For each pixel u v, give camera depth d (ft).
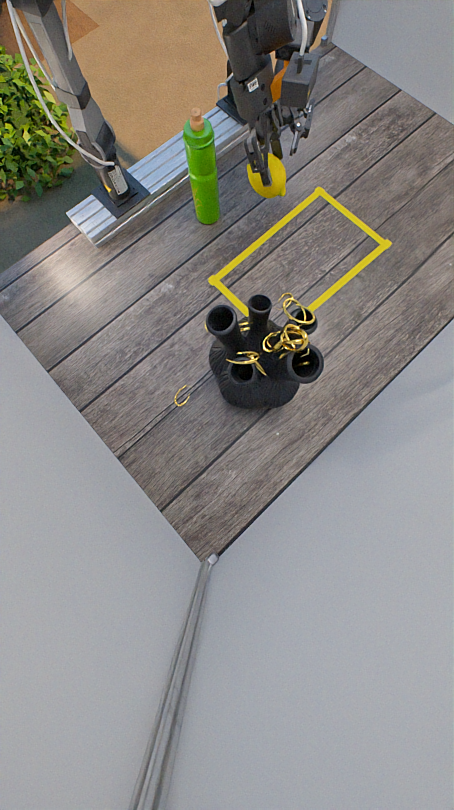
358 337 2.224
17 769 0.521
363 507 0.987
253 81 1.376
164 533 1.760
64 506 1.179
